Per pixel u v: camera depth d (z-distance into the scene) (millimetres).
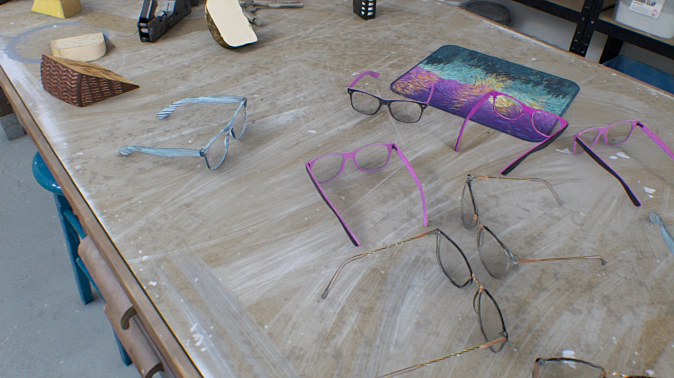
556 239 601
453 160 718
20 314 1551
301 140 745
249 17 1074
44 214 1906
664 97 891
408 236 598
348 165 701
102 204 624
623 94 892
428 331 496
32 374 1397
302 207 632
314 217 618
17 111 802
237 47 961
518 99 857
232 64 929
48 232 1833
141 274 540
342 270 554
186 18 1096
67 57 910
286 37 1030
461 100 847
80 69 802
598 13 2106
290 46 996
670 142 776
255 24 1078
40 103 806
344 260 566
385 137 758
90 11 1118
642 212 644
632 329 503
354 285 539
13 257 1732
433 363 469
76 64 831
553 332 499
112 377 1404
